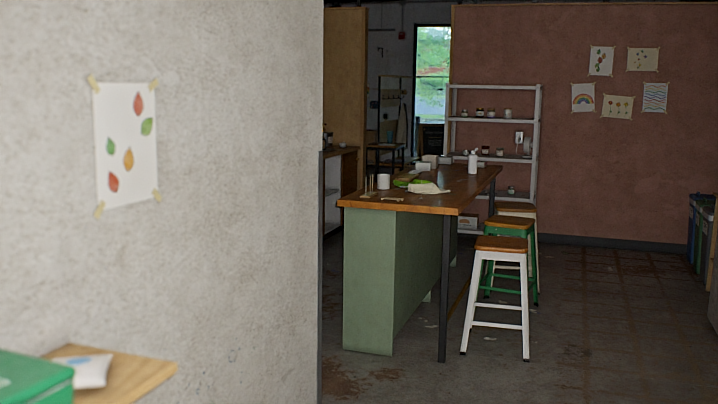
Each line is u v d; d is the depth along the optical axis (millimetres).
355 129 7224
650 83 6181
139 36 1501
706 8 5927
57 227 1298
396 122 10375
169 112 1636
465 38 6674
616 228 6487
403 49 12541
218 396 1969
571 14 6314
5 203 1170
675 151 6203
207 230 1848
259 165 2128
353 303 3834
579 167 6512
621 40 6206
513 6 6475
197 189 1784
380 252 3731
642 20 6119
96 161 1392
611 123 6352
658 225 6355
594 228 6555
